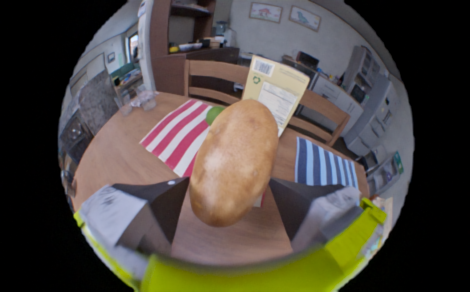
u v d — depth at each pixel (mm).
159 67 642
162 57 562
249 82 190
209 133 87
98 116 353
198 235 152
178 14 423
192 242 140
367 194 215
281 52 1428
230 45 1121
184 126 314
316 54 1165
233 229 171
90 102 223
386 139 647
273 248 146
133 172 197
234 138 70
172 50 558
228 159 68
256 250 144
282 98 174
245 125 74
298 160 290
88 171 121
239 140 70
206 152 74
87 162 134
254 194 74
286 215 60
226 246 146
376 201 163
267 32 1215
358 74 799
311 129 555
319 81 1206
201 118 346
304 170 272
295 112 1880
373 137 956
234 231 168
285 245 149
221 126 77
